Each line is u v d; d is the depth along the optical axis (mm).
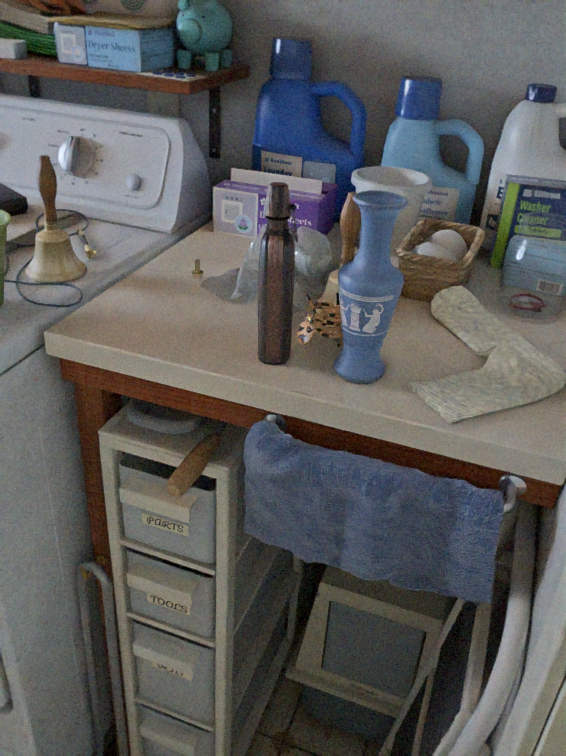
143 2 1189
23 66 1149
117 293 924
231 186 1117
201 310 894
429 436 702
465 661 808
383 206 653
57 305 881
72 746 1197
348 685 1286
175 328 848
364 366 748
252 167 1236
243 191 1098
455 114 1174
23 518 907
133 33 1080
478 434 689
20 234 1046
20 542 913
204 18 1118
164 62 1157
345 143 1201
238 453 862
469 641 829
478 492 672
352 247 855
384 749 1252
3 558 886
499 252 1060
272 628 1294
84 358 819
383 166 1119
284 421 770
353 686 1282
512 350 833
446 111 1177
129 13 1206
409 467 742
